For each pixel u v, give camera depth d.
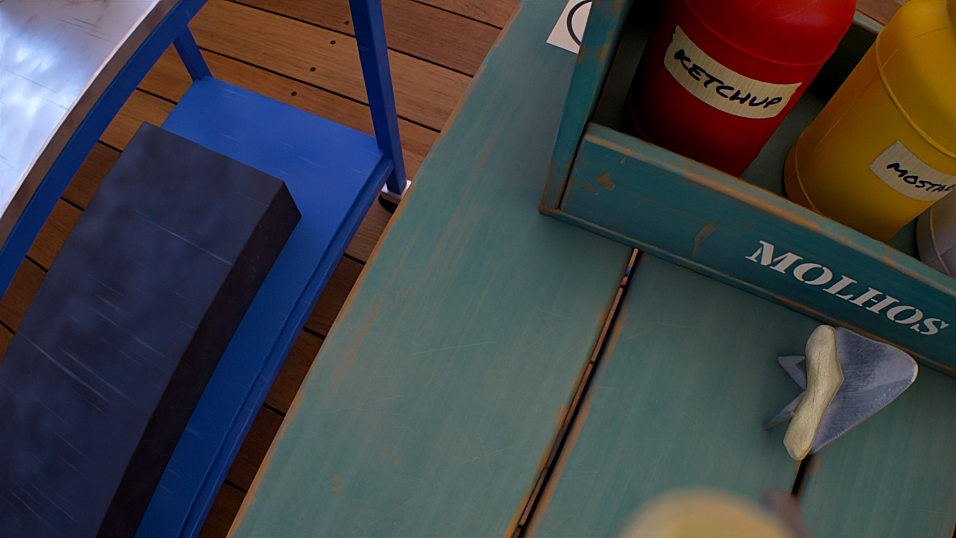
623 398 0.238
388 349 0.242
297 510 0.219
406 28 1.223
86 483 0.597
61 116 0.291
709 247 0.234
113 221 0.710
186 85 1.166
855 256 0.197
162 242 0.703
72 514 0.582
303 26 1.222
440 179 0.268
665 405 0.237
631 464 0.229
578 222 0.257
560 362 0.242
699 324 0.249
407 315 0.247
